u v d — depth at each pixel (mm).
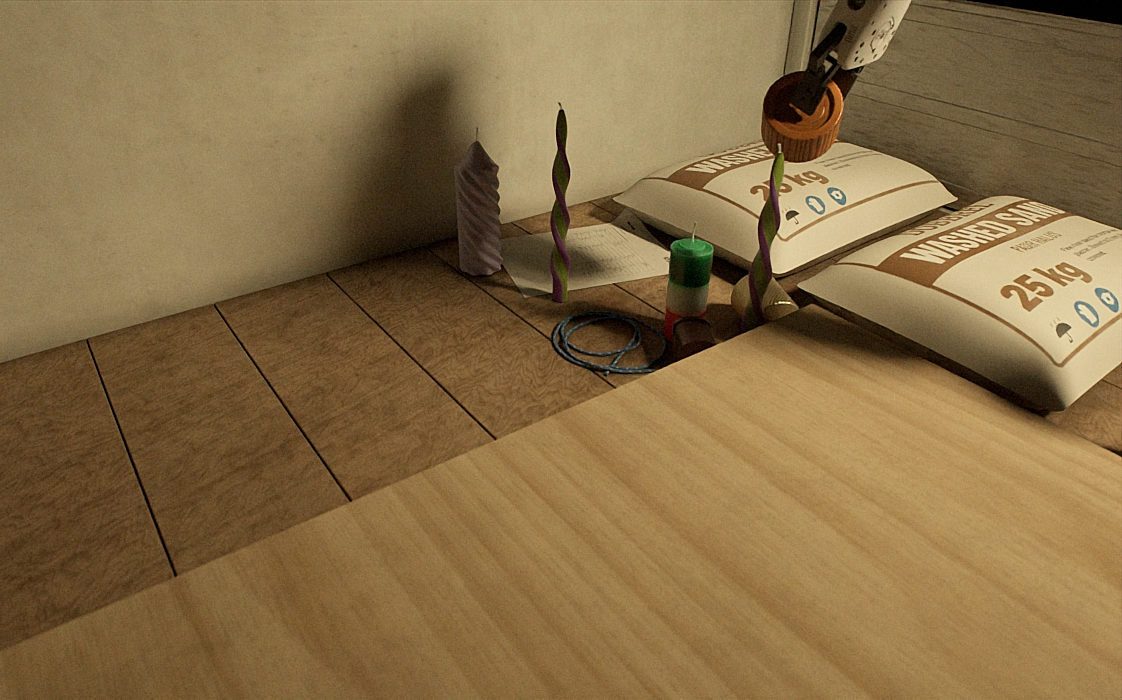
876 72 1510
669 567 626
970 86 1370
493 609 591
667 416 795
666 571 622
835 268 1088
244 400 955
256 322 1114
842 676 541
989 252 1030
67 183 981
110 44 942
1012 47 1291
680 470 725
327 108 1135
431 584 611
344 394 966
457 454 870
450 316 1129
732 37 1536
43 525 773
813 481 712
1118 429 905
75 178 984
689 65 1503
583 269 1255
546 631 574
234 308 1149
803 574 619
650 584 611
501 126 1320
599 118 1434
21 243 980
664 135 1547
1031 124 1304
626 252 1308
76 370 1010
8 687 529
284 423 916
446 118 1254
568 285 1208
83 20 914
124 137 997
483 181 1154
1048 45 1243
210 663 549
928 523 666
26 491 815
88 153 980
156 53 975
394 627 576
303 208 1181
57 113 941
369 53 1135
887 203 1300
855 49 854
